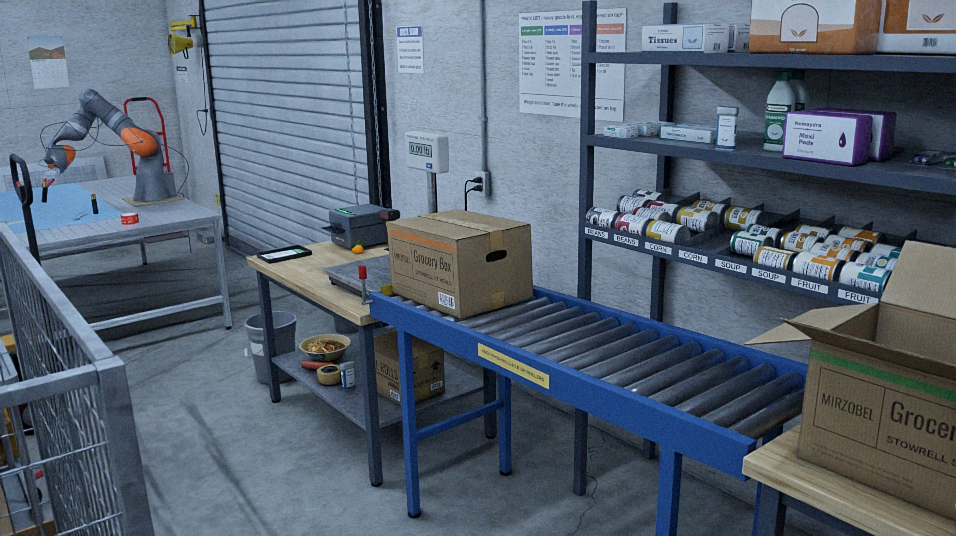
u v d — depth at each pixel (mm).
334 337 3679
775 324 2583
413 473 2728
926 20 1775
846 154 1825
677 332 2202
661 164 2783
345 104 4499
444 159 2949
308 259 3447
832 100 2276
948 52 1751
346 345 3605
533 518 2763
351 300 2894
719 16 2520
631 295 3080
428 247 2492
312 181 5045
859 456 1408
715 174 2656
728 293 2710
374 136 4308
